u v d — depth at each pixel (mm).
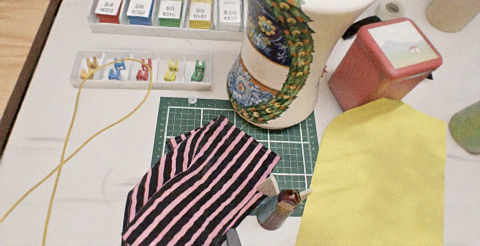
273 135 458
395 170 450
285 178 429
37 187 396
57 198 392
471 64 568
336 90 490
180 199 372
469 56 577
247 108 426
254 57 362
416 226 414
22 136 426
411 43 395
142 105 465
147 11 518
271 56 340
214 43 535
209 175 398
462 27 589
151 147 435
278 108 408
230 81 444
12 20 520
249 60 375
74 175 407
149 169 420
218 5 571
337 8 257
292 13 268
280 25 291
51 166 410
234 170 421
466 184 452
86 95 465
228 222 383
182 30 515
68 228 376
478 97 532
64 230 375
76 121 444
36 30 514
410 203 429
